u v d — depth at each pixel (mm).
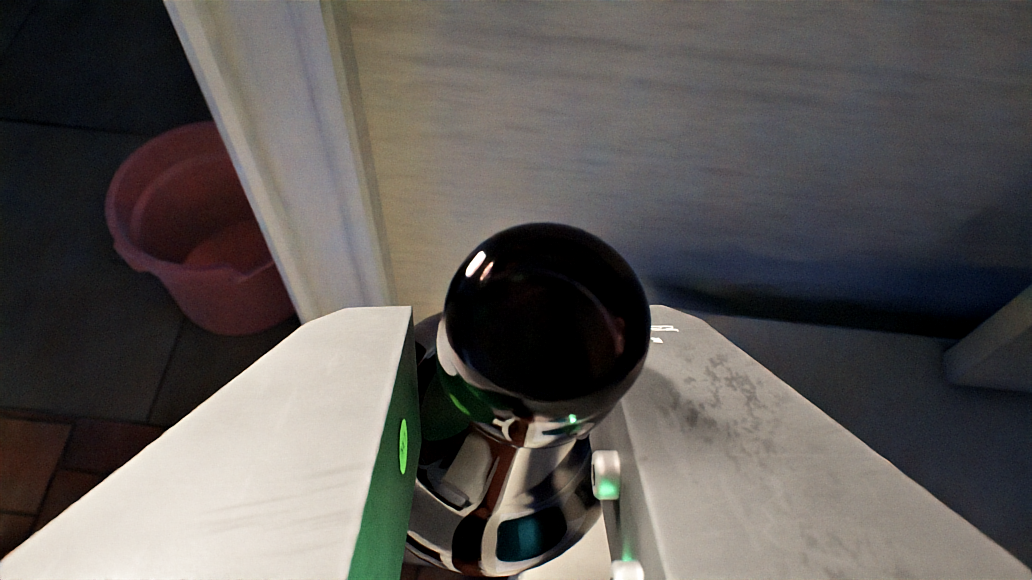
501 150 358
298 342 103
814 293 439
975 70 291
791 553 68
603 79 314
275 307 1310
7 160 1518
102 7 1754
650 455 81
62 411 1263
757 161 347
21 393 1275
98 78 1642
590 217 397
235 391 92
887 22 277
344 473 78
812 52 291
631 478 83
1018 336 337
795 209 375
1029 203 354
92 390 1284
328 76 300
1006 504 355
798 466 79
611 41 296
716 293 450
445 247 435
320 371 96
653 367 97
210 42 303
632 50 299
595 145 349
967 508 353
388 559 88
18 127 1562
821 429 85
